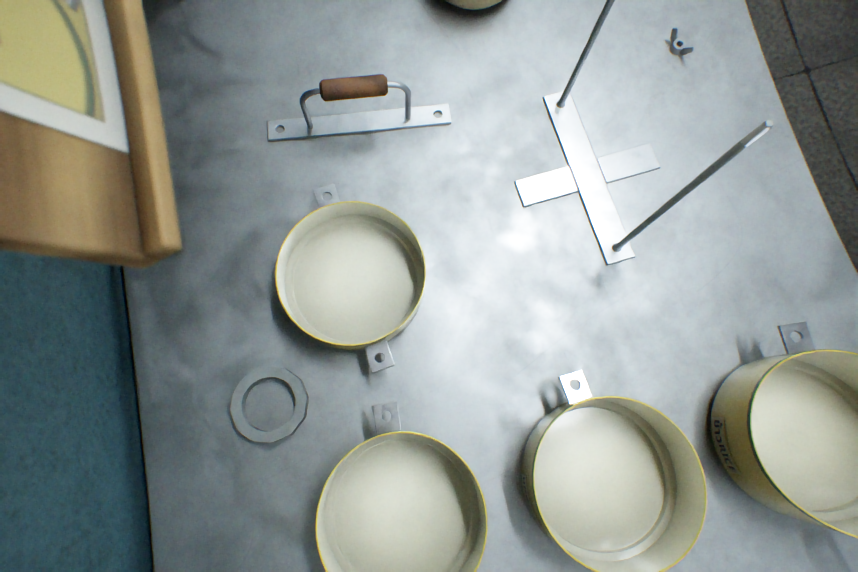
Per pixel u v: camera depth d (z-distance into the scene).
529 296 0.531
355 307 0.524
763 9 1.545
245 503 0.485
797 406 0.509
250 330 0.519
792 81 1.497
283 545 0.477
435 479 0.489
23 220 0.158
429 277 0.534
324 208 0.508
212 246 0.538
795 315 0.531
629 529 0.483
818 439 0.503
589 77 0.587
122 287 0.567
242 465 0.492
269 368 0.499
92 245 0.172
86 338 0.482
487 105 0.578
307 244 0.536
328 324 0.520
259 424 0.500
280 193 0.552
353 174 0.558
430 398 0.507
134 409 0.537
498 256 0.540
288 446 0.496
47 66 0.180
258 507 0.484
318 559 0.475
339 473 0.483
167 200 0.187
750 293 0.535
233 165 0.558
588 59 0.591
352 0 0.604
